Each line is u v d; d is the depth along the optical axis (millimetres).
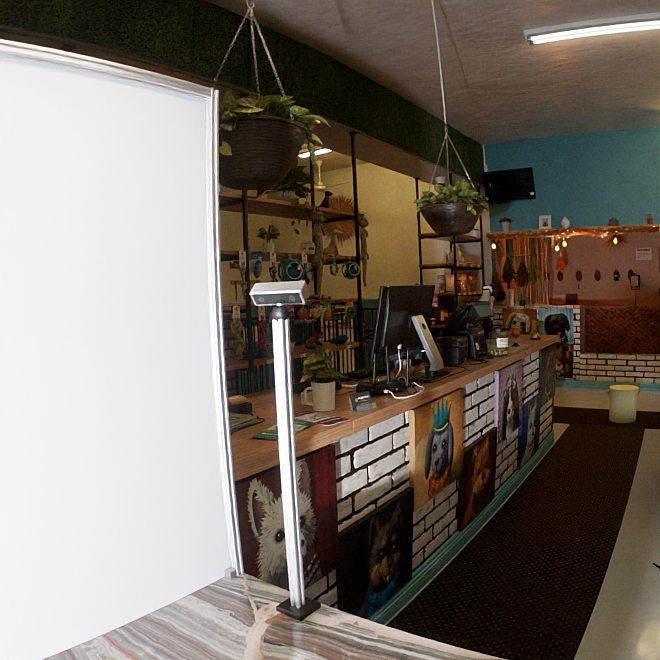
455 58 4113
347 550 1698
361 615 1784
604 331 6225
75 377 757
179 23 2855
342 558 1675
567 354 6528
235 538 1005
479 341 3051
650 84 4179
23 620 647
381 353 2351
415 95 5084
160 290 889
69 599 720
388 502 1933
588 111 5232
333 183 8549
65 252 738
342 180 8439
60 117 709
